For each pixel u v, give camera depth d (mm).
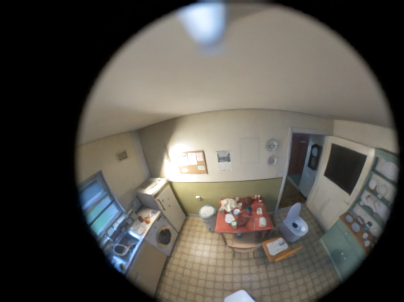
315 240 1152
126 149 1007
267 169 1631
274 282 650
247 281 740
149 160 1515
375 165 454
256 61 218
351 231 499
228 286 660
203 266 977
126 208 837
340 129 1137
